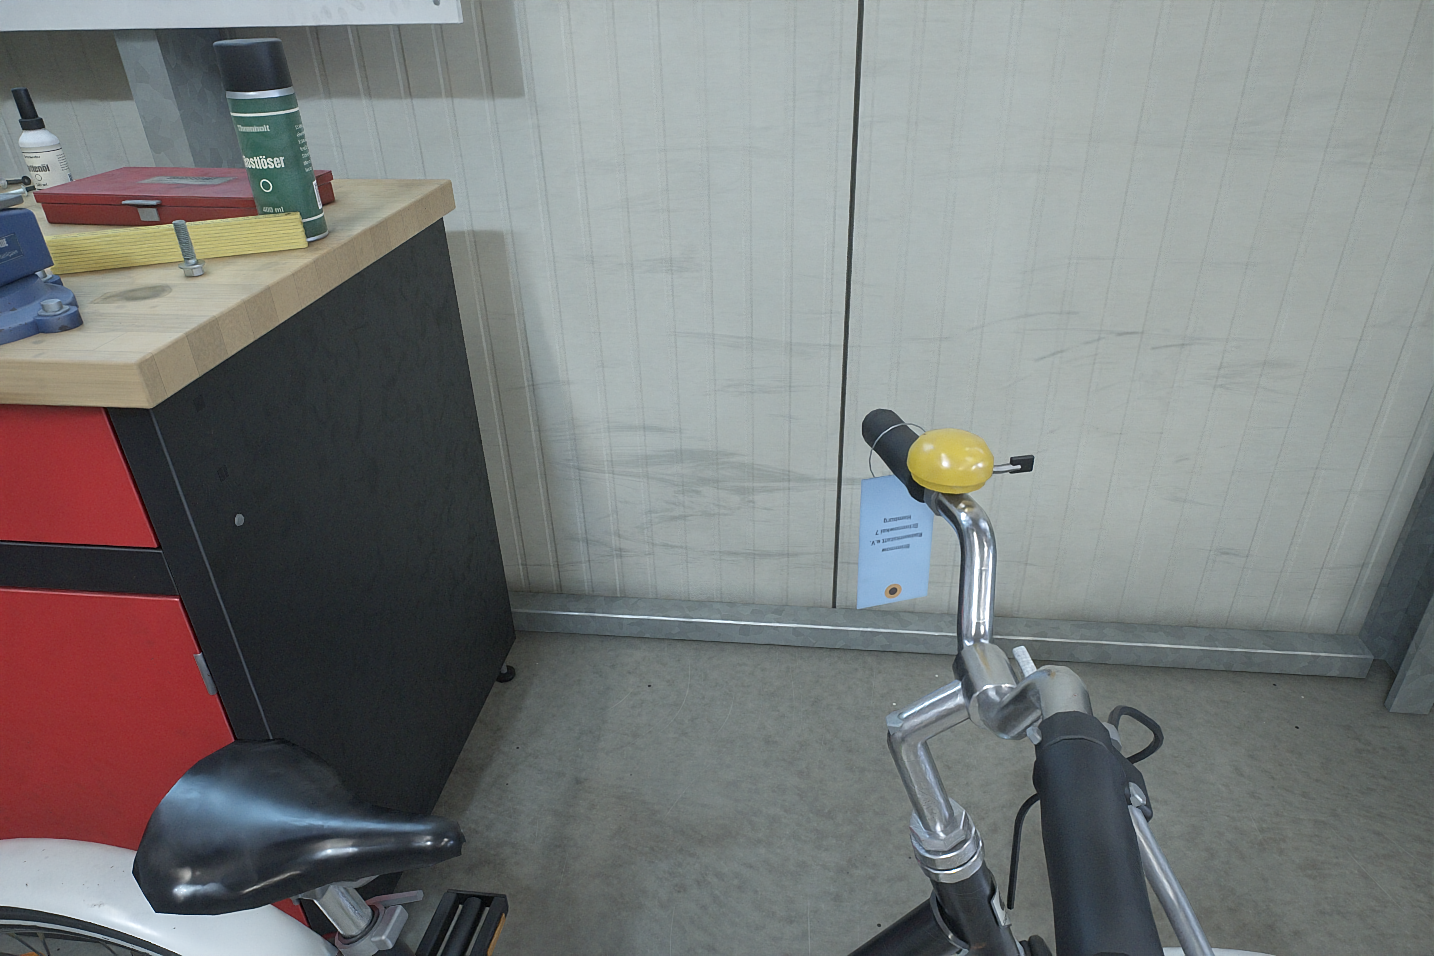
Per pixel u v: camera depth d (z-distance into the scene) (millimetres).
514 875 1299
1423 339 1364
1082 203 1324
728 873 1294
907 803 1393
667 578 1742
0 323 738
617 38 1284
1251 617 1638
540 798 1417
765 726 1538
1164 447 1497
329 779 683
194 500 800
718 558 1707
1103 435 1497
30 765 991
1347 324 1365
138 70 1242
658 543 1704
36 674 917
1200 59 1217
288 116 931
